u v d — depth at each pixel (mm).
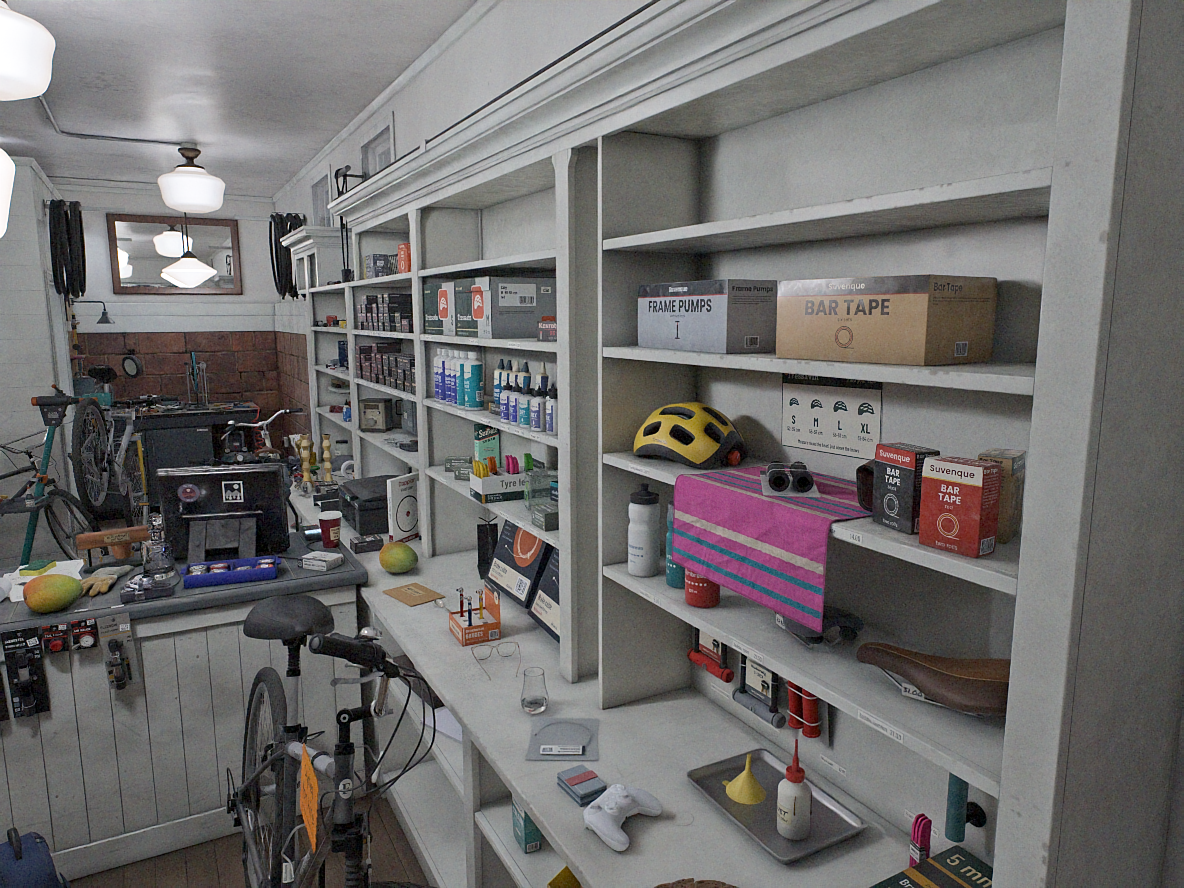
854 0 1110
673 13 1361
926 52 1259
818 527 1264
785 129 1642
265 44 3439
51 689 2462
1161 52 853
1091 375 880
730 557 1463
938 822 1442
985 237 1272
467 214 3122
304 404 6882
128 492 5222
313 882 2541
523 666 2225
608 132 1733
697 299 1591
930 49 1245
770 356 1420
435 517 3231
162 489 2875
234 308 7847
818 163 1570
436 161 2543
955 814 1331
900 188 1406
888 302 1175
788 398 1695
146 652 2577
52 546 5656
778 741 1814
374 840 2743
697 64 1430
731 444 1687
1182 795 1094
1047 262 913
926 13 1095
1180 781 1095
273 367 8084
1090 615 939
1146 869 1099
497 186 2567
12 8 3028
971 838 1383
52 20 3153
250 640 2728
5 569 2884
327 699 2886
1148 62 844
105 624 2457
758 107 1592
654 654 2034
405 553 2983
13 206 5287
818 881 1380
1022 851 999
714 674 1927
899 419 1447
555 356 2662
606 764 1740
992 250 1263
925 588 1427
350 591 2856
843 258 1533
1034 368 1095
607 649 1962
